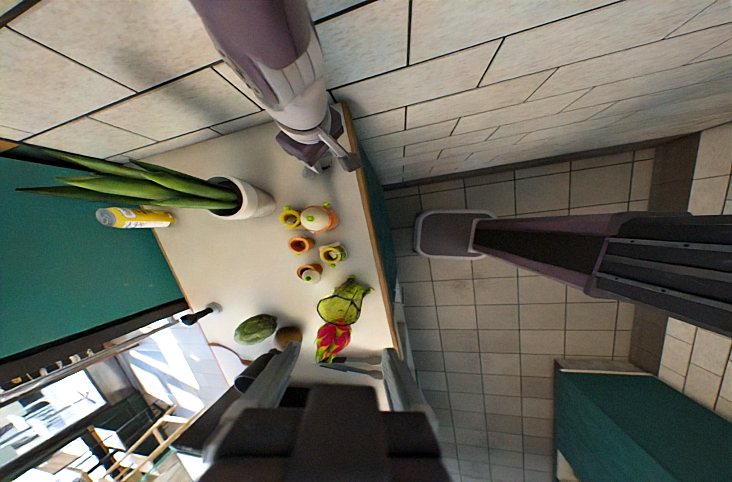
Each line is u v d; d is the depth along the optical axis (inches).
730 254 8.54
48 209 15.83
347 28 8.96
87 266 17.27
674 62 14.07
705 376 36.10
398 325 51.75
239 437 2.75
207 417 19.51
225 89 11.62
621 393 40.78
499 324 52.56
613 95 17.58
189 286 21.99
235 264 19.78
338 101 13.98
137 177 9.56
